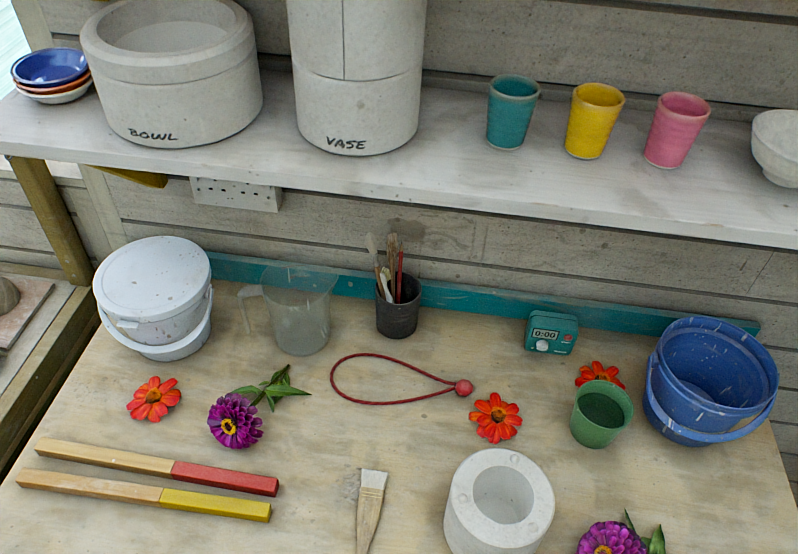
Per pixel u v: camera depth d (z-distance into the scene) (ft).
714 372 3.393
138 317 3.078
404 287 3.691
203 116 2.352
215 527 2.859
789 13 2.411
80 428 3.184
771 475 3.153
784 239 2.241
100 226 3.852
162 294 3.184
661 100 2.349
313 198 3.449
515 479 2.765
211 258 3.826
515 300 3.713
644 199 2.325
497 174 2.396
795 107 2.680
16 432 3.521
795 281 3.387
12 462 3.593
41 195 3.532
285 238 3.730
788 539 2.923
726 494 3.071
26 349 3.718
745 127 2.722
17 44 7.037
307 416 3.292
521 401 3.411
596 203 2.295
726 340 3.261
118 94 2.270
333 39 2.082
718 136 2.660
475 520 2.548
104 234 3.901
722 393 3.382
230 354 3.555
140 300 3.150
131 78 2.197
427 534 2.877
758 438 3.302
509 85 2.468
